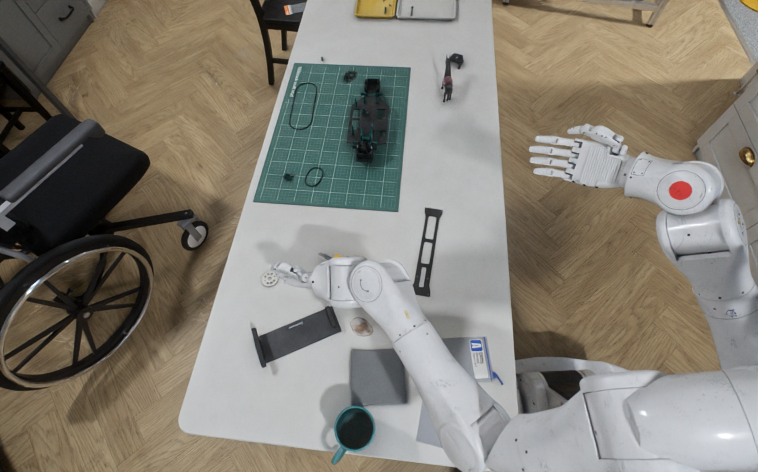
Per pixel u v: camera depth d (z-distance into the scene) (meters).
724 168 1.872
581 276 1.798
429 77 1.401
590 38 2.591
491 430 0.627
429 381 0.665
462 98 1.344
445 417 0.644
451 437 0.639
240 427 0.879
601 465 0.446
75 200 1.402
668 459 0.407
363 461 1.479
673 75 2.396
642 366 1.602
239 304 1.019
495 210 1.125
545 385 1.154
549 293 1.766
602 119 2.249
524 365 1.316
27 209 1.381
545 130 2.226
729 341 0.669
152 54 2.688
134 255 1.553
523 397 1.230
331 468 1.472
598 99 2.325
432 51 1.468
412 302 0.729
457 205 1.138
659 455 0.409
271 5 2.142
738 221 0.595
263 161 1.245
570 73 2.440
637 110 2.271
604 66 2.458
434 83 1.385
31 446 1.548
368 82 1.335
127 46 2.741
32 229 1.308
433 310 0.991
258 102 2.424
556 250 1.866
